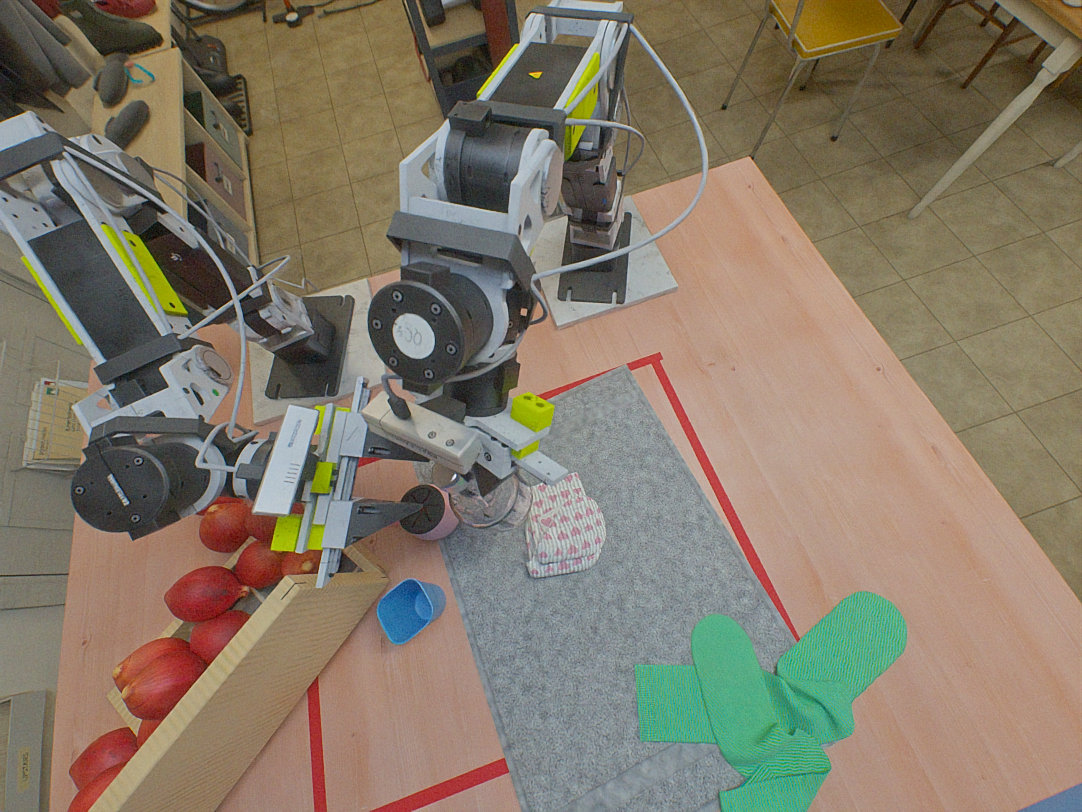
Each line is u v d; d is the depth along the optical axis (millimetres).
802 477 668
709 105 2254
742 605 607
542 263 838
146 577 693
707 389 732
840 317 762
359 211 2184
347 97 2513
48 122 1675
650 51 363
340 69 2610
